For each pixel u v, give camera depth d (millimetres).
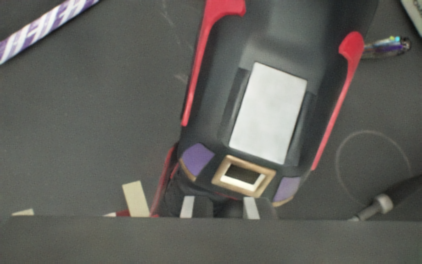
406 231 107
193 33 420
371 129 428
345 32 224
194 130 215
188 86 228
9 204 343
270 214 155
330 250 98
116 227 107
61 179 357
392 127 434
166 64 405
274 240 102
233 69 213
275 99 213
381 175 416
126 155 373
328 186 402
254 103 211
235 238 103
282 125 212
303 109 212
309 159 218
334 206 397
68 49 390
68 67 386
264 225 109
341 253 97
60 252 97
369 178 412
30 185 351
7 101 366
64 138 367
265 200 171
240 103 208
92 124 375
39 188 351
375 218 402
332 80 222
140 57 402
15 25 387
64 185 356
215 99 213
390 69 454
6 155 354
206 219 112
